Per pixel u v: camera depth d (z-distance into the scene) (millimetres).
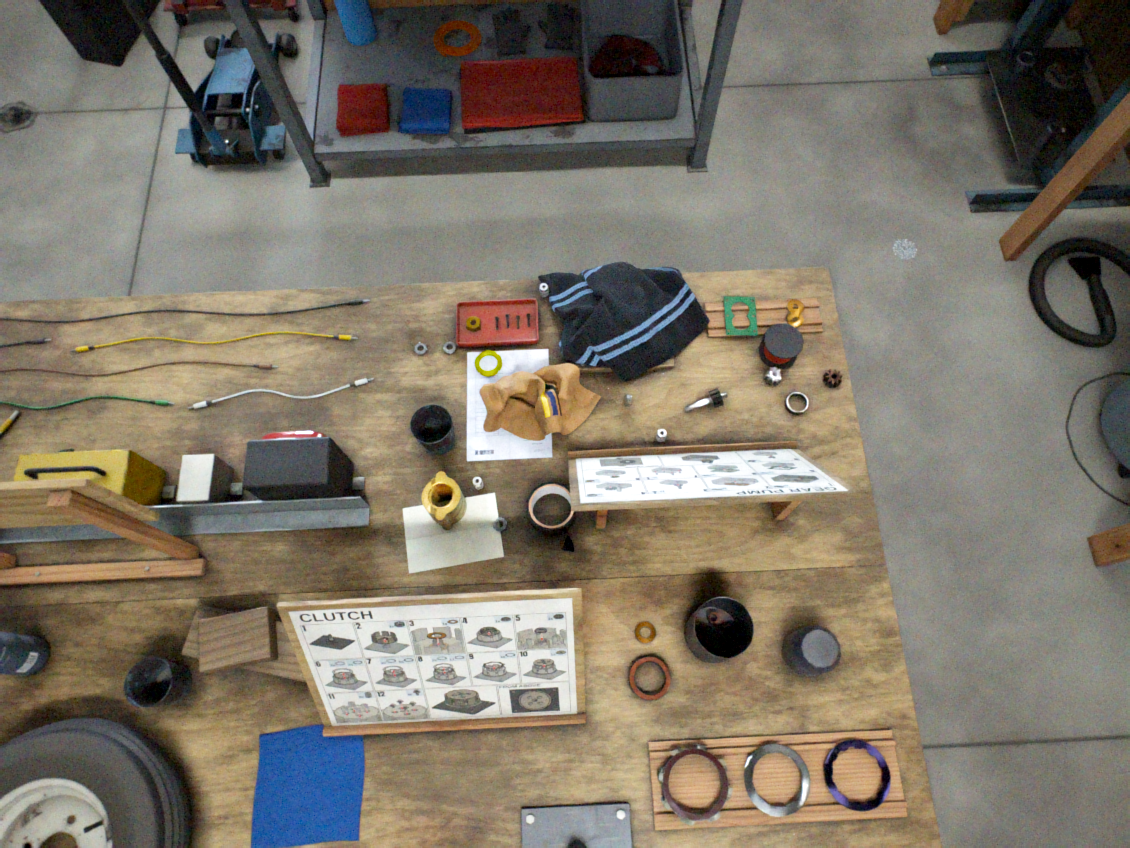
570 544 1414
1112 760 2077
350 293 1627
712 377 1554
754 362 1566
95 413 1527
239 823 1259
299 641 1163
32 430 1513
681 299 1598
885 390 2480
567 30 2818
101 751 1193
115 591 1398
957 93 2936
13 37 3049
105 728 1229
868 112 2903
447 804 1269
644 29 2796
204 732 1310
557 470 1481
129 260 2666
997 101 2922
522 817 1254
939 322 2571
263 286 2627
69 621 1378
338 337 1580
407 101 2681
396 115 2697
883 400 2467
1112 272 2642
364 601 1117
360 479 1471
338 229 2712
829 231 2706
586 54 2535
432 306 1615
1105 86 2916
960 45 3026
